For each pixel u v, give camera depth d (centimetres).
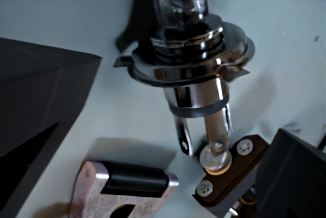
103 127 19.9
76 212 20.7
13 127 5.4
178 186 24.8
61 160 19.6
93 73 9.0
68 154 19.6
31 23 15.7
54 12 15.9
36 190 19.7
